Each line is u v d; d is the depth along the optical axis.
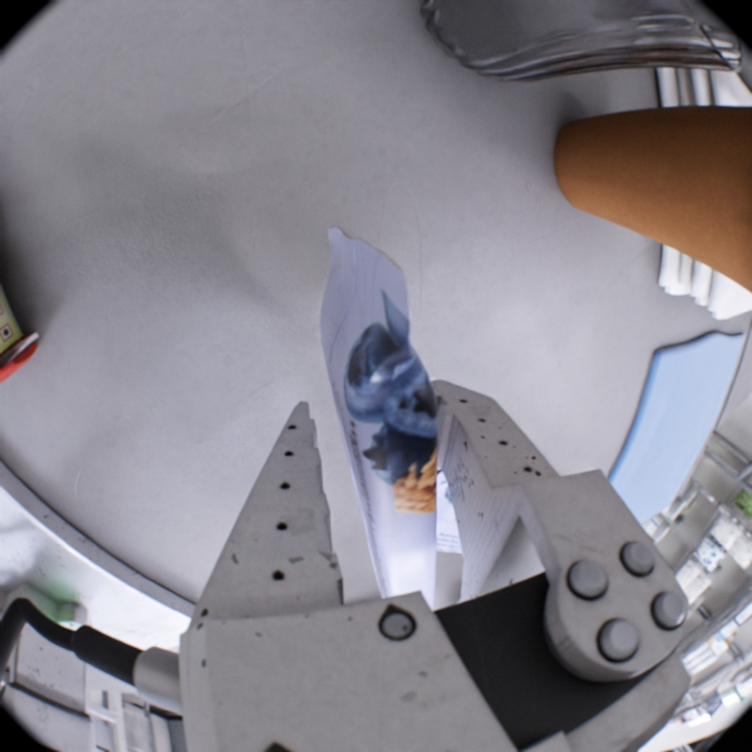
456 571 0.260
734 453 1.066
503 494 0.058
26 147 0.063
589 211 0.136
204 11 0.065
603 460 0.264
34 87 0.051
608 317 0.187
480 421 0.088
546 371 0.187
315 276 0.127
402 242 0.131
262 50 0.082
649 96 0.125
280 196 0.110
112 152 0.081
